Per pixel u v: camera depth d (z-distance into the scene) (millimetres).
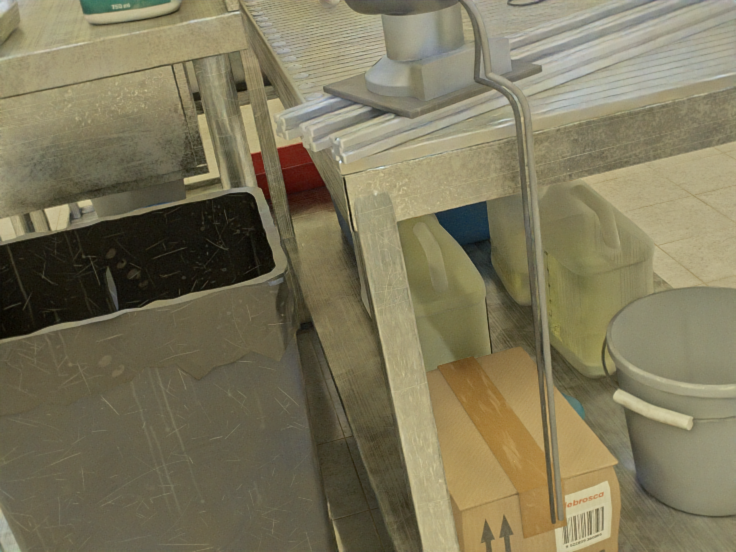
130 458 860
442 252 1313
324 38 1105
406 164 737
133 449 857
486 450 1021
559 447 1006
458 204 761
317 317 1676
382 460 1290
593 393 1351
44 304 1013
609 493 987
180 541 914
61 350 791
